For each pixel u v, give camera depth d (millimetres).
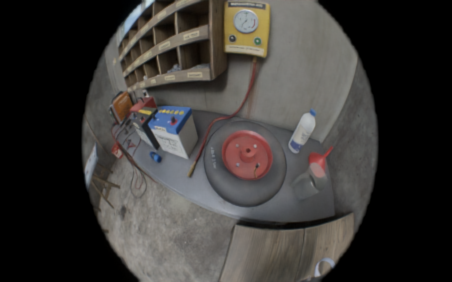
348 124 263
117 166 1051
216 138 424
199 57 422
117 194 741
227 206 342
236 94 562
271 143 421
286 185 386
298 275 72
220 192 311
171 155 468
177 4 116
